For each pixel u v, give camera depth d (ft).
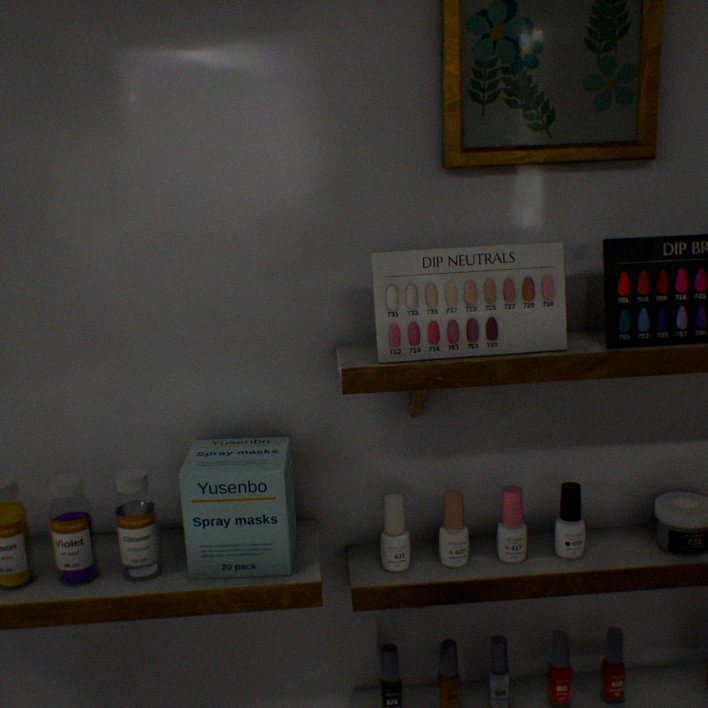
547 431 3.485
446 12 3.002
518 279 3.113
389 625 3.664
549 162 3.159
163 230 3.185
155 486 3.437
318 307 3.295
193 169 3.136
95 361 3.293
